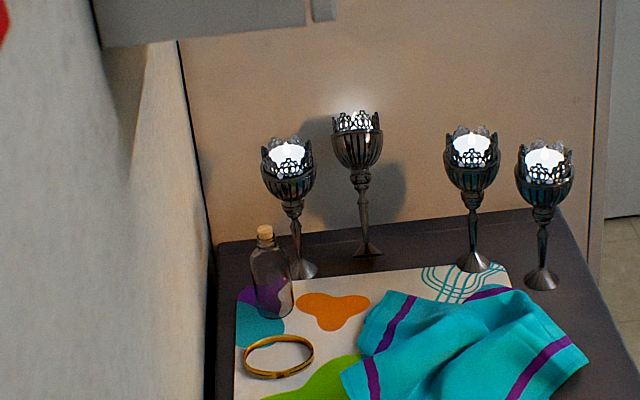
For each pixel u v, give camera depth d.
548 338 0.998
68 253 0.531
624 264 2.769
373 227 1.240
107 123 0.681
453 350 0.997
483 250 1.185
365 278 1.154
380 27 1.164
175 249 0.950
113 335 0.623
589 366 1.013
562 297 1.104
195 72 1.173
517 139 1.252
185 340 0.949
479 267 1.147
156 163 0.889
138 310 0.719
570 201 1.305
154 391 0.748
